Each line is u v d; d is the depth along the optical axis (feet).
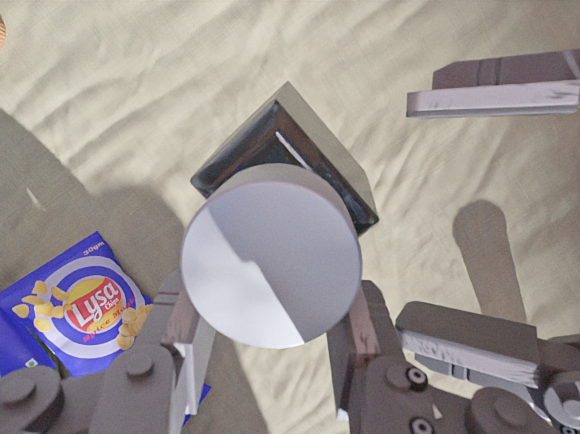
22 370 0.225
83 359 1.361
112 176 1.568
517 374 0.324
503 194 1.629
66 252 1.491
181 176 1.576
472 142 1.593
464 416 0.235
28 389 0.209
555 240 1.666
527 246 1.666
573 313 1.717
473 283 1.683
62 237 1.597
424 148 1.591
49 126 1.532
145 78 1.517
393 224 1.633
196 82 1.525
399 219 1.631
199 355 0.286
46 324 1.333
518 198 1.634
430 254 1.658
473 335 0.358
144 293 1.643
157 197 1.586
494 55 1.546
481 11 1.520
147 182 1.576
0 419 0.199
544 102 0.280
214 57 1.513
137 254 1.618
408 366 0.246
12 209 1.575
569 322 1.723
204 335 0.303
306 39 1.514
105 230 1.599
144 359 0.232
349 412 0.272
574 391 0.302
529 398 0.335
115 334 1.436
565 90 0.273
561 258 1.678
